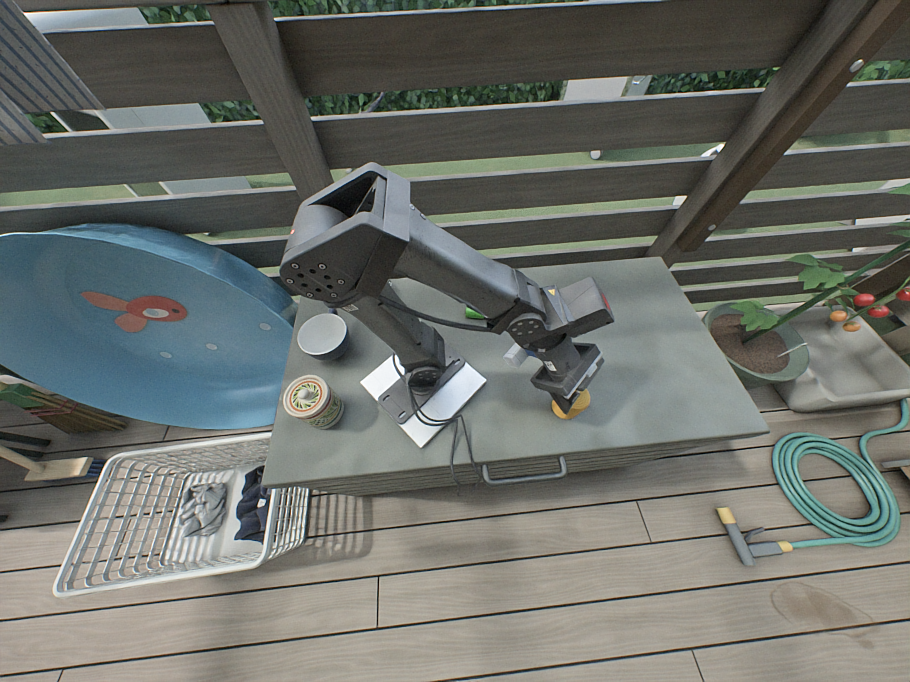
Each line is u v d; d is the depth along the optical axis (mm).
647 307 718
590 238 894
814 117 555
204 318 938
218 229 748
